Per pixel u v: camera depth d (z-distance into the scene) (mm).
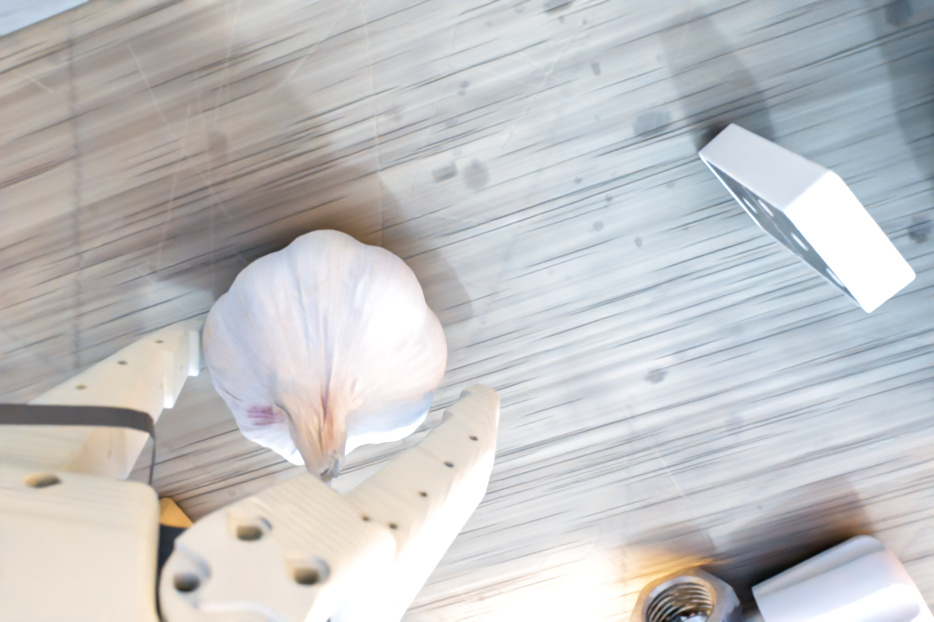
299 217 176
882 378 192
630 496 205
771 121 168
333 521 104
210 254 180
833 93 166
